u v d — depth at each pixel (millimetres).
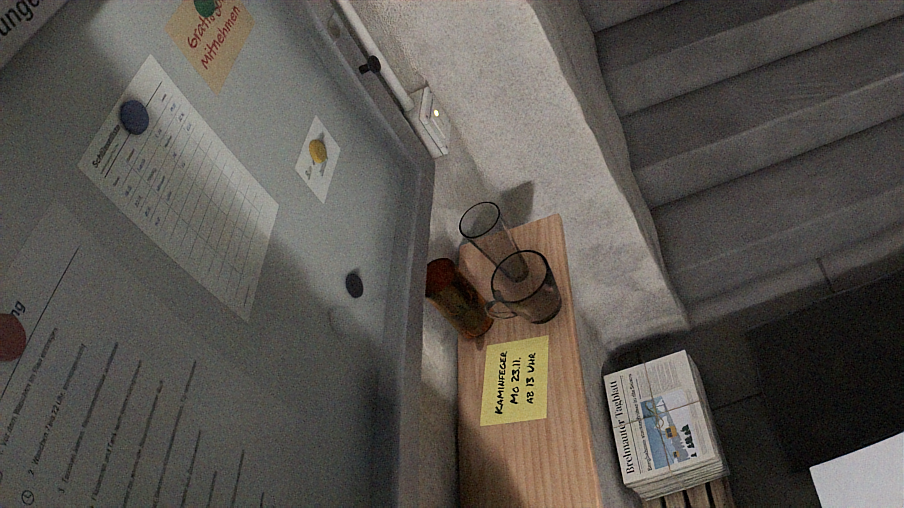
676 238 1951
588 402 1446
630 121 2139
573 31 1748
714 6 2165
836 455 1457
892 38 2051
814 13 2049
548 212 1492
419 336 689
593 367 1630
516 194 1431
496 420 783
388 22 1101
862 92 1931
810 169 1991
